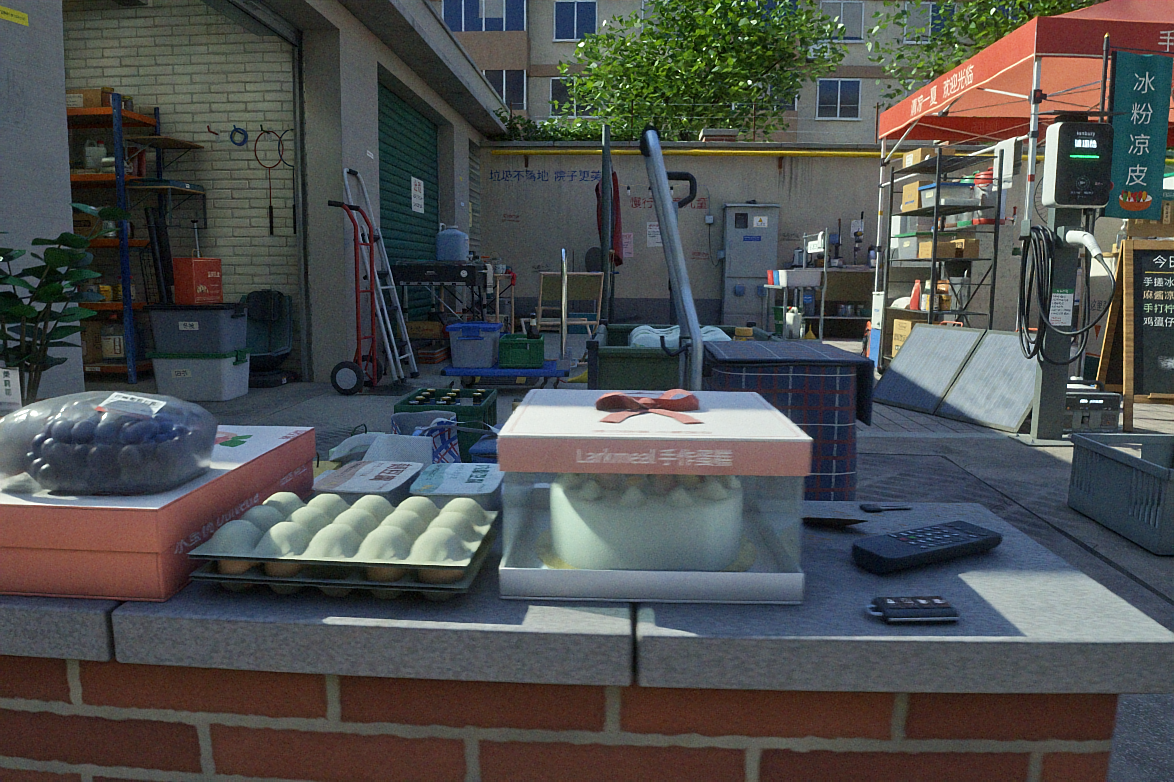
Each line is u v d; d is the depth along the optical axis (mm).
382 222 6261
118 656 668
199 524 737
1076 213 3314
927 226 6542
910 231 6712
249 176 5162
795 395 1159
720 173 9270
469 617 667
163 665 671
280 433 984
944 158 4852
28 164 2269
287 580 679
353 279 5124
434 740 696
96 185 5202
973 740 672
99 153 5032
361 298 5287
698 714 681
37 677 709
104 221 4852
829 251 8896
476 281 5417
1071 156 3191
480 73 9139
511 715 689
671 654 642
